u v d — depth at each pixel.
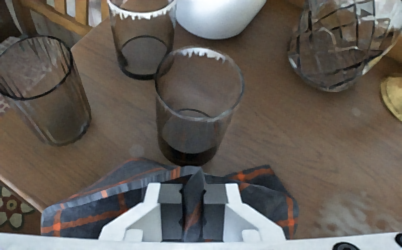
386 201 0.318
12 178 0.274
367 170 0.333
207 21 0.346
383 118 0.373
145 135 0.316
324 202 0.308
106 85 0.338
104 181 0.221
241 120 0.341
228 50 0.387
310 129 0.348
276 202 0.271
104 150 0.302
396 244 0.078
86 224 0.257
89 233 0.255
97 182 0.234
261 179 0.299
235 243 0.081
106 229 0.094
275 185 0.297
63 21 0.720
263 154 0.325
